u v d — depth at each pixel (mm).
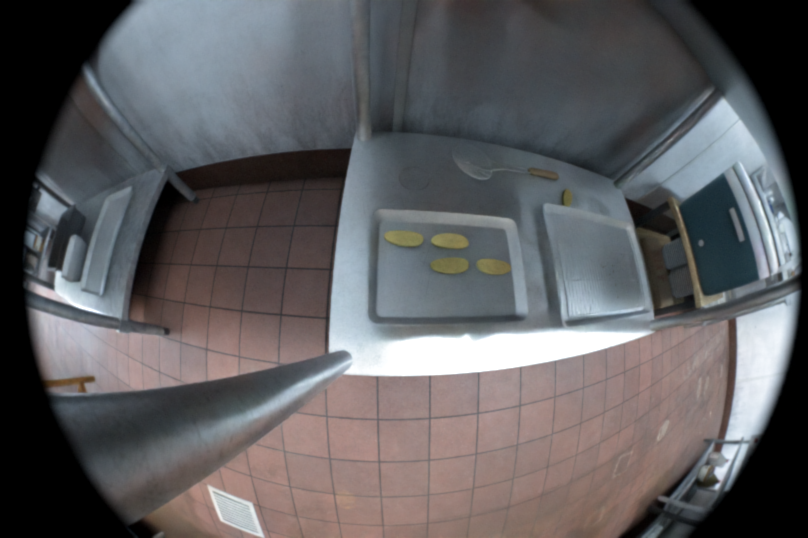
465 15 264
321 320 649
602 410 631
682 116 279
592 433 599
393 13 266
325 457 519
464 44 334
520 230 532
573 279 492
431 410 603
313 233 725
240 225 704
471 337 445
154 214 664
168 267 614
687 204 445
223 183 727
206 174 649
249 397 84
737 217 212
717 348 822
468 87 449
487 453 569
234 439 58
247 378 100
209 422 50
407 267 472
